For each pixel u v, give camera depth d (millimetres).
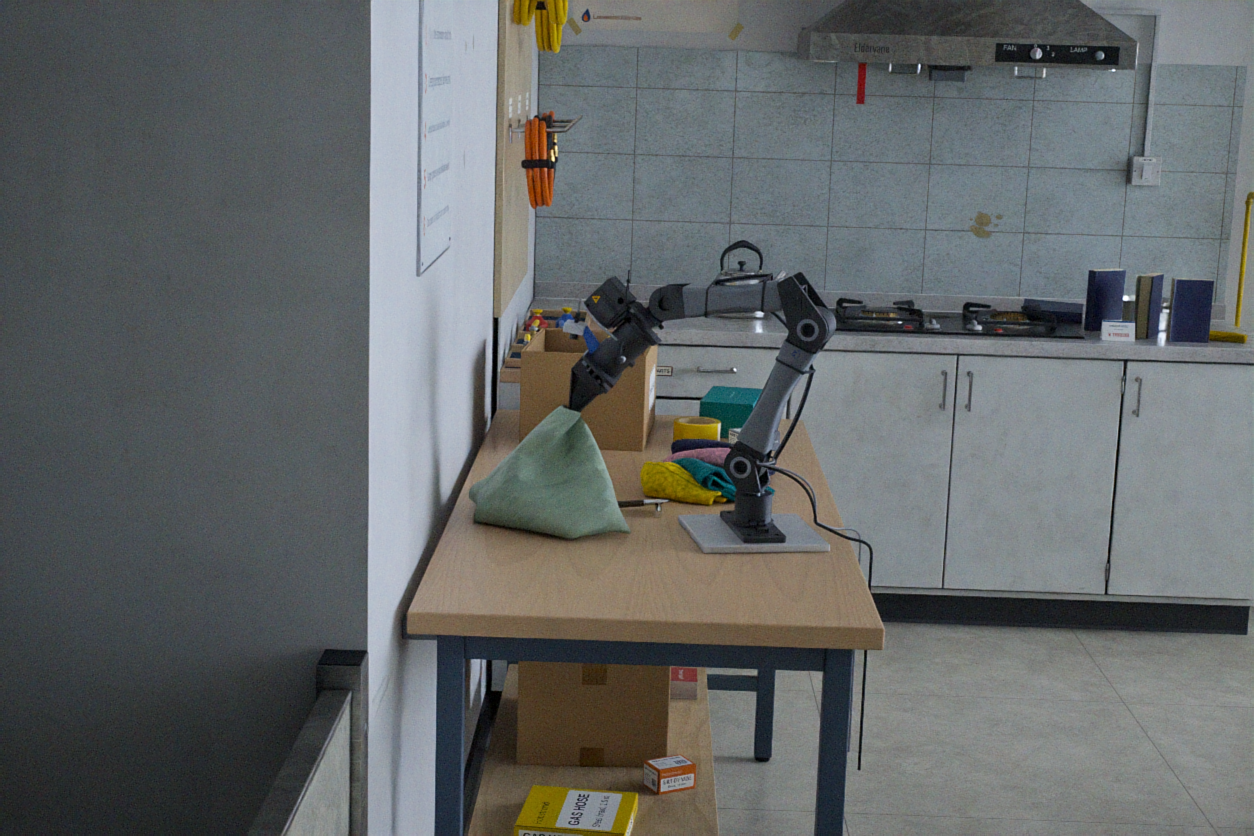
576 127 5811
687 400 5388
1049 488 5420
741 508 3255
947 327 5497
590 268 5894
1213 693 5034
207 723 2567
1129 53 5264
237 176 2424
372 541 2552
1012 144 5802
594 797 3542
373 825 2662
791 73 5771
